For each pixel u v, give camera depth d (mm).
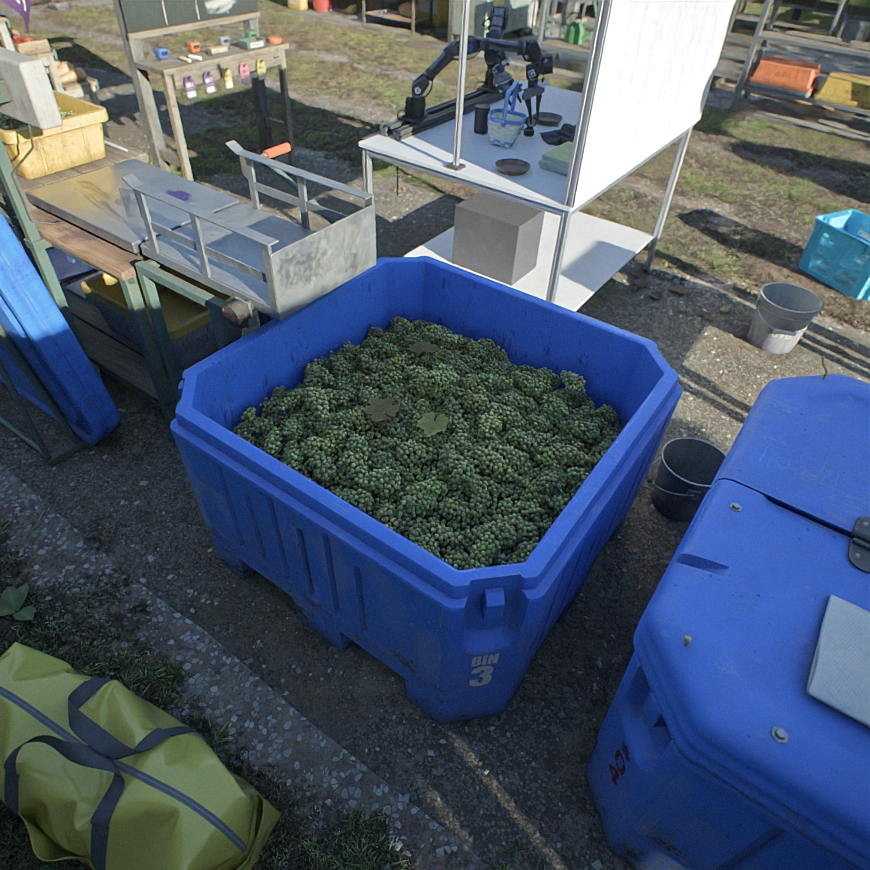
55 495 2371
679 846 1339
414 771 1716
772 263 3996
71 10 8602
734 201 4723
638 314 3490
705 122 6095
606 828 1586
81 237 2226
